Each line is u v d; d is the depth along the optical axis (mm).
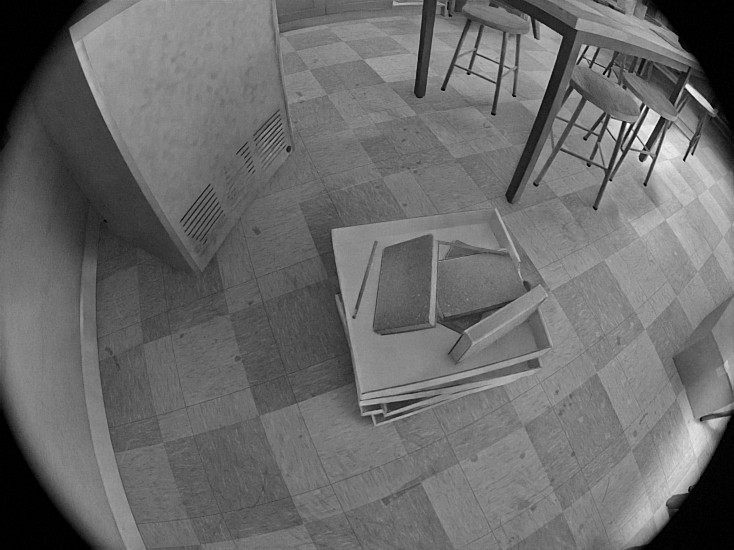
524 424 816
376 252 799
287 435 806
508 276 708
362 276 768
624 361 889
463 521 689
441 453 787
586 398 840
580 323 961
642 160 1395
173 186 760
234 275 1031
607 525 621
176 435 779
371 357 679
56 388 592
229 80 783
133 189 671
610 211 1206
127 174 621
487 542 652
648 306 987
